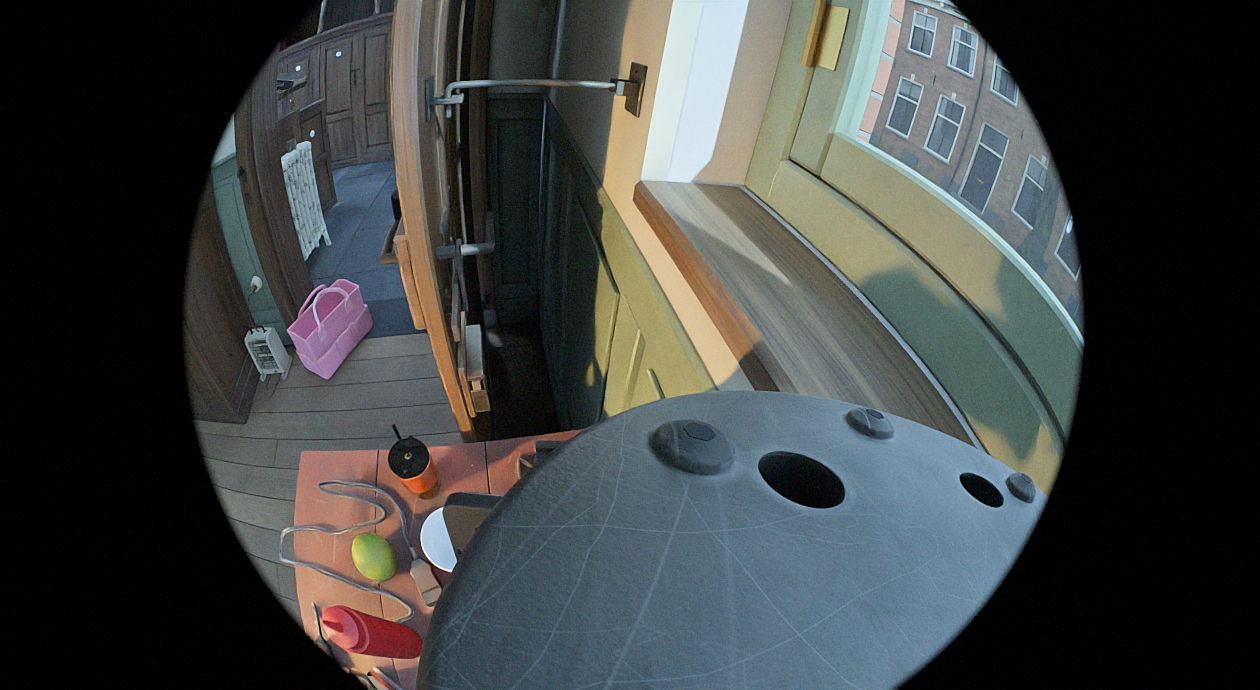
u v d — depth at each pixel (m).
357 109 2.848
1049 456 0.113
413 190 0.319
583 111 0.635
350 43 2.307
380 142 3.211
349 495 0.423
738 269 0.284
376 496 0.442
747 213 0.373
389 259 0.469
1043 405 0.130
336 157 3.083
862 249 0.283
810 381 0.205
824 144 0.303
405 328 1.693
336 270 1.941
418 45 0.233
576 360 0.966
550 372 1.546
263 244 1.062
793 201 0.358
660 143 0.377
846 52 0.245
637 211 0.419
